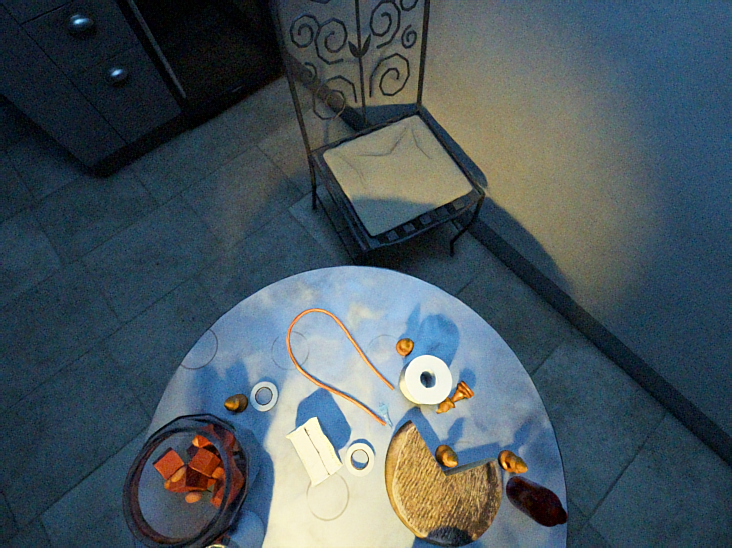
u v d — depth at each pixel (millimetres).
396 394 583
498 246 1431
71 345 1352
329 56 1508
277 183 1629
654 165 779
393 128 1124
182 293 1429
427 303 641
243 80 1684
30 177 1644
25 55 1090
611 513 1144
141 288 1438
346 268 667
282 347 612
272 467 543
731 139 648
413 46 1104
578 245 1097
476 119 1094
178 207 1582
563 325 1376
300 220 1554
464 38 946
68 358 1333
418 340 616
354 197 1029
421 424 566
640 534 1122
